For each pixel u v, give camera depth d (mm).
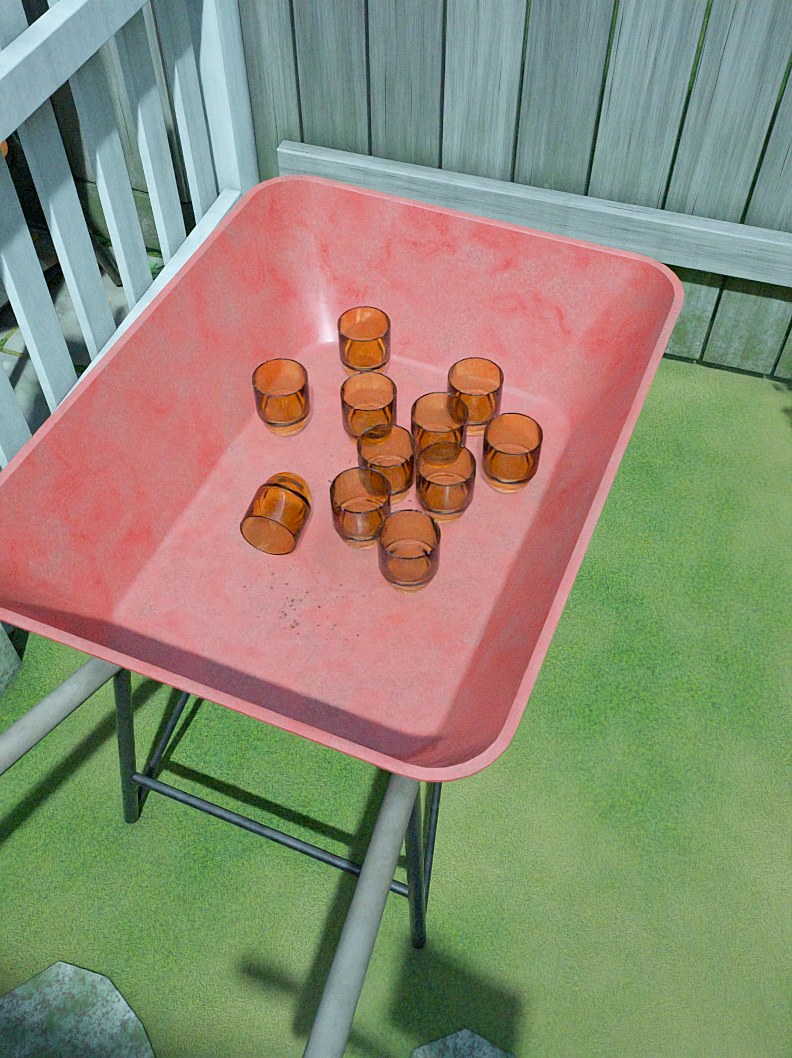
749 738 1635
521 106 1849
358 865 1376
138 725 1657
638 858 1517
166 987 1412
